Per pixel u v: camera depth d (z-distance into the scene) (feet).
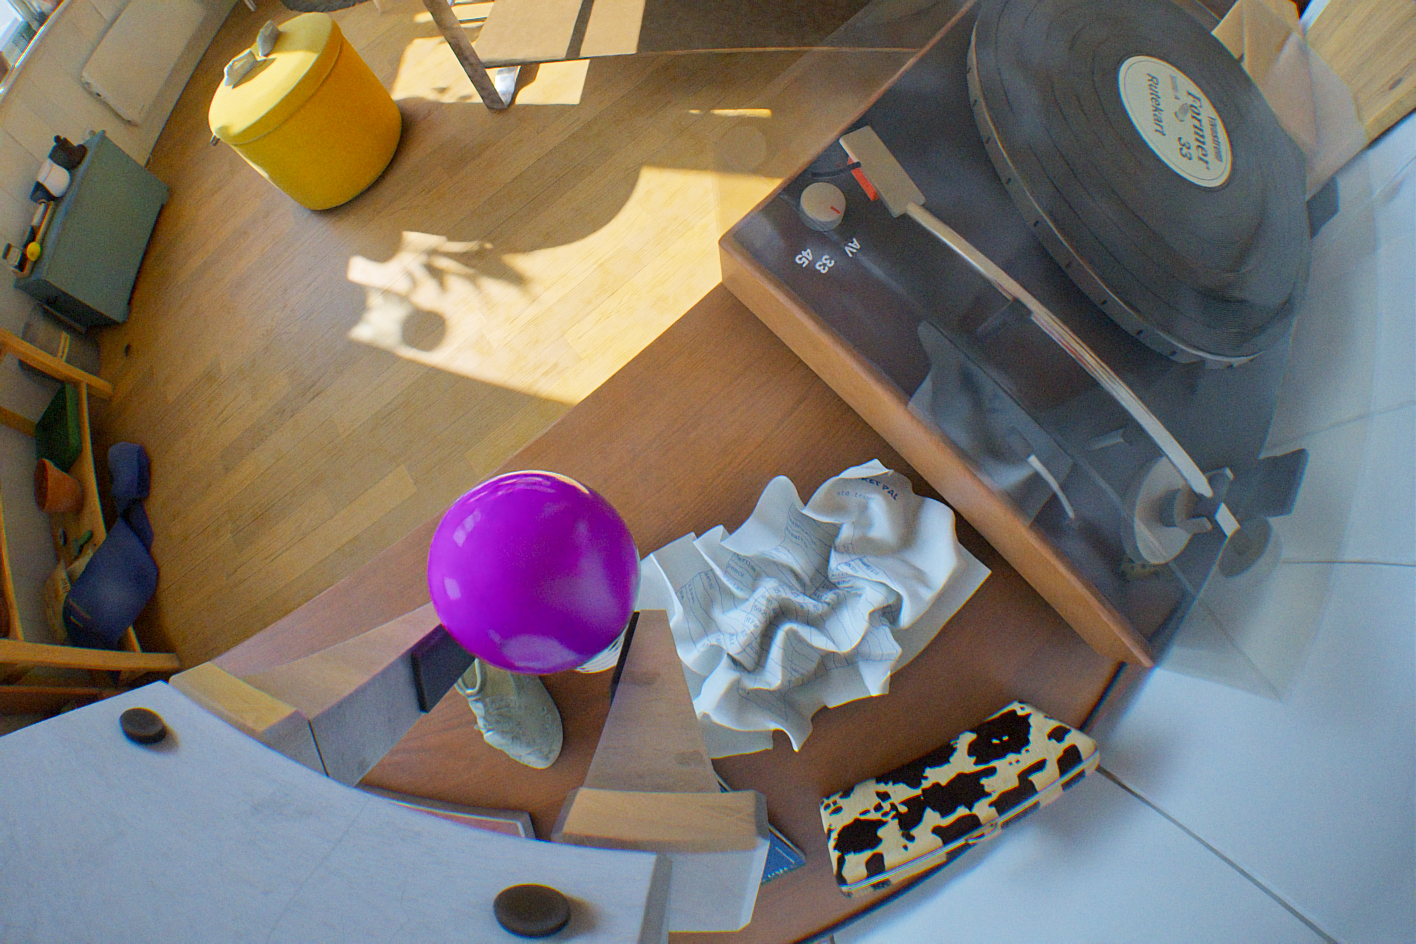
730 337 0.989
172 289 4.442
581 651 0.245
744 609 0.661
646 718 0.187
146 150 5.961
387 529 2.804
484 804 0.565
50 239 3.554
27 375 3.496
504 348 3.298
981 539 0.671
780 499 0.756
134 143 5.866
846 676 0.591
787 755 0.551
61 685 1.345
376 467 3.040
